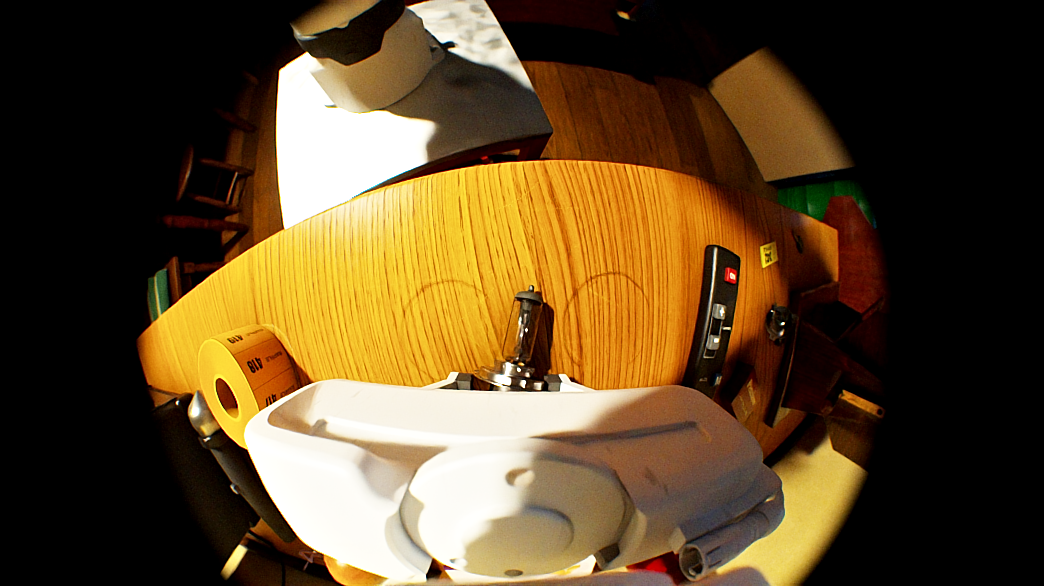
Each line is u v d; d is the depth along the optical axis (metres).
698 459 0.054
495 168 0.135
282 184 0.201
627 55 0.778
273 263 0.124
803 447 0.269
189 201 0.517
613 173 0.143
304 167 0.203
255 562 0.162
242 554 0.159
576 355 0.170
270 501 0.159
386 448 0.065
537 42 0.731
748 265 0.176
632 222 0.153
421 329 0.152
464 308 0.153
